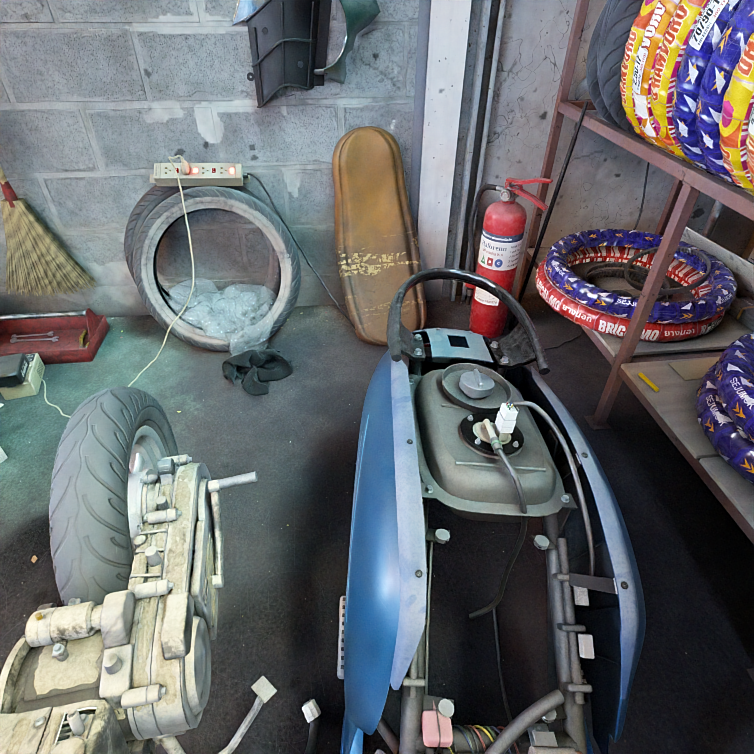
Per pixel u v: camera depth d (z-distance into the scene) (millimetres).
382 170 1735
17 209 1694
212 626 841
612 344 1467
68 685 677
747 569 1196
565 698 721
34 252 1789
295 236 1910
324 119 1672
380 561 671
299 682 1004
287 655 1043
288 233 1734
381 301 1874
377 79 1617
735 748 925
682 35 923
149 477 963
